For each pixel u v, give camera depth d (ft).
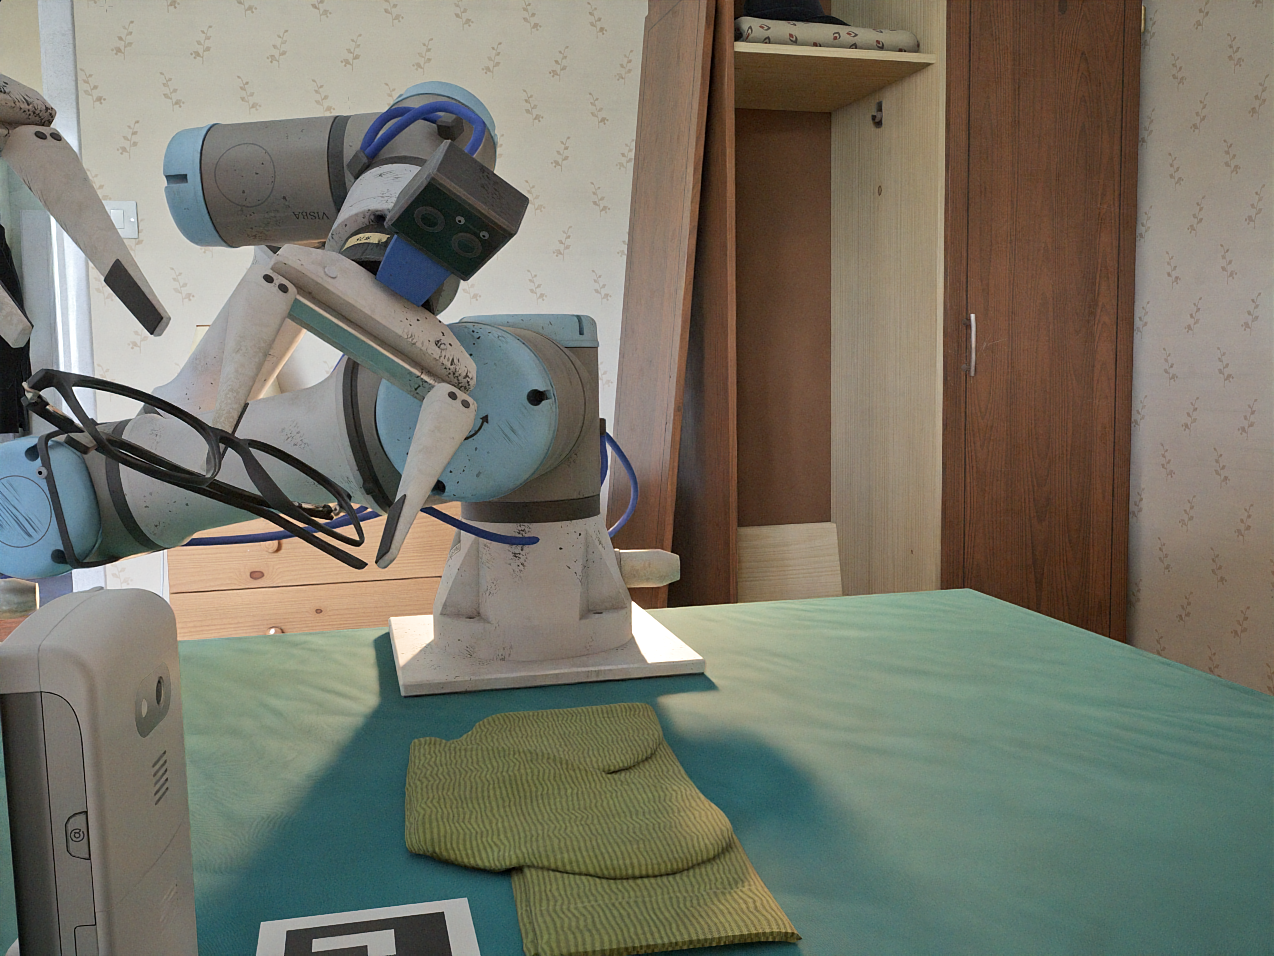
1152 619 8.824
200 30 8.544
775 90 8.986
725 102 7.779
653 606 8.137
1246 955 1.209
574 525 2.390
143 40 8.449
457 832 1.459
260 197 1.962
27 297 21.658
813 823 1.568
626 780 1.611
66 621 0.869
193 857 1.489
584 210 9.419
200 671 2.399
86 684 0.832
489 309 9.284
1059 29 8.299
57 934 0.846
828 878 1.402
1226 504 8.072
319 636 2.693
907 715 2.034
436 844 1.438
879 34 8.235
